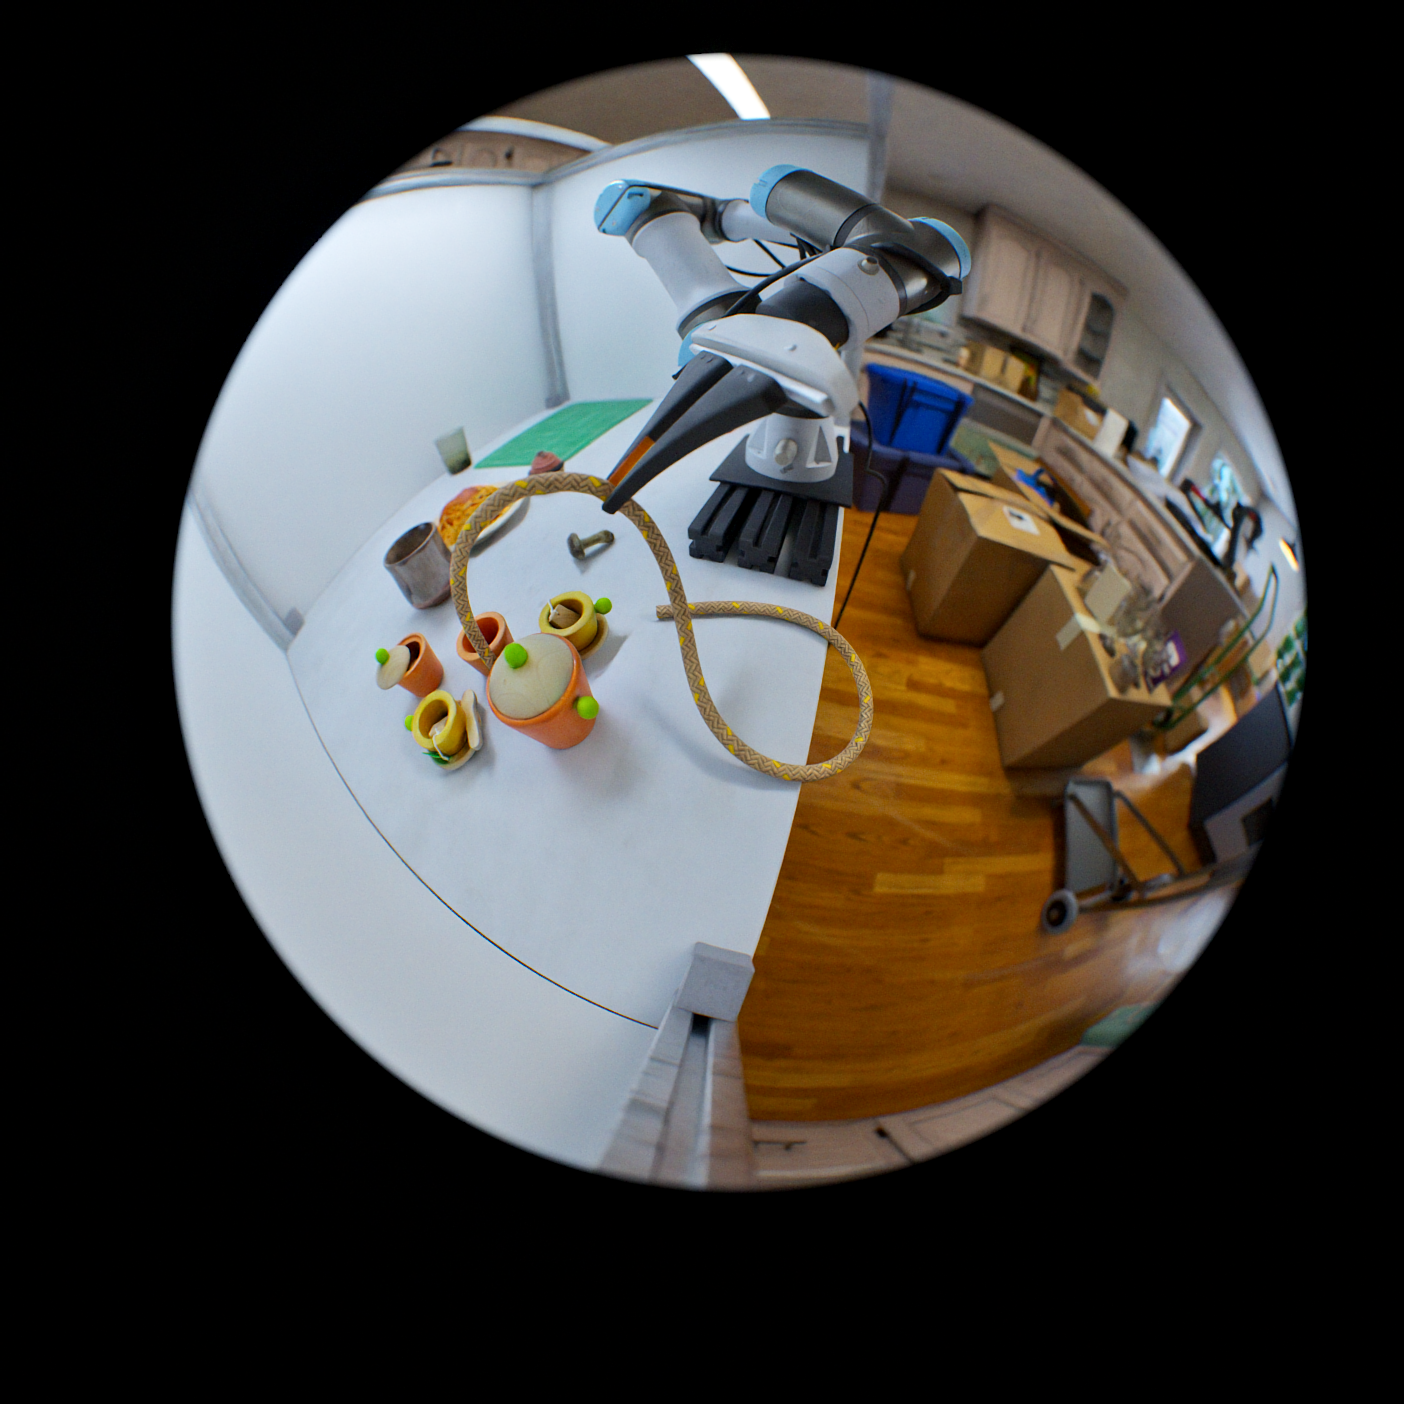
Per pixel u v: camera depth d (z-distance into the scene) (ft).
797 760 0.787
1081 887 1.673
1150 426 3.898
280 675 0.536
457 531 1.217
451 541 1.242
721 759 0.784
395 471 1.467
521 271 1.517
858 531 5.606
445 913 0.398
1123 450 4.229
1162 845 1.057
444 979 0.189
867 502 5.818
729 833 0.671
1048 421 4.970
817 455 1.317
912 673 3.821
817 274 0.388
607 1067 0.176
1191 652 2.298
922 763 3.104
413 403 1.368
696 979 0.381
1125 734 2.064
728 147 0.731
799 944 2.023
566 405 2.792
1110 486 3.264
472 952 0.325
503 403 2.229
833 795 2.927
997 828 2.551
